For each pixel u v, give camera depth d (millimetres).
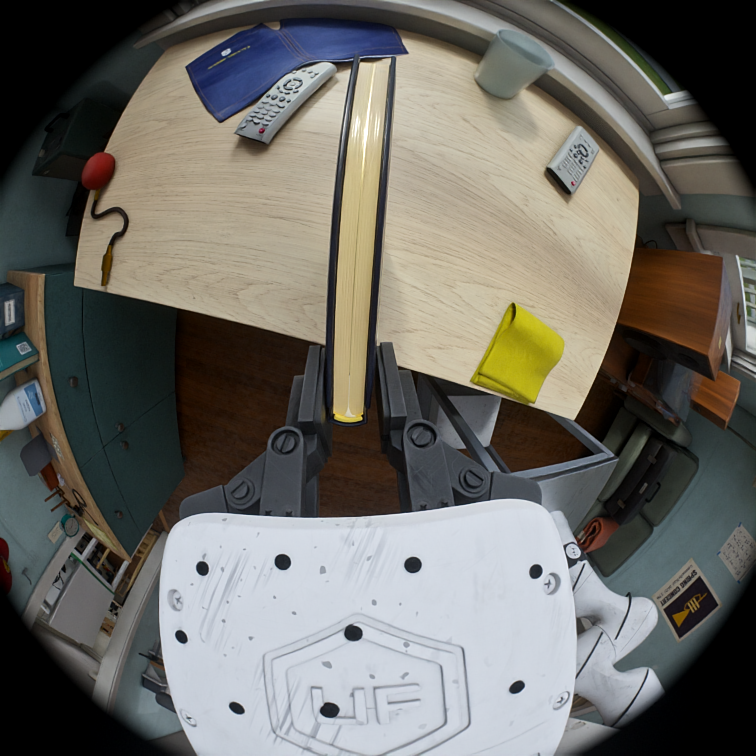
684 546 553
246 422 1157
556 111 164
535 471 401
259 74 138
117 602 1809
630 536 971
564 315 296
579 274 273
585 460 410
